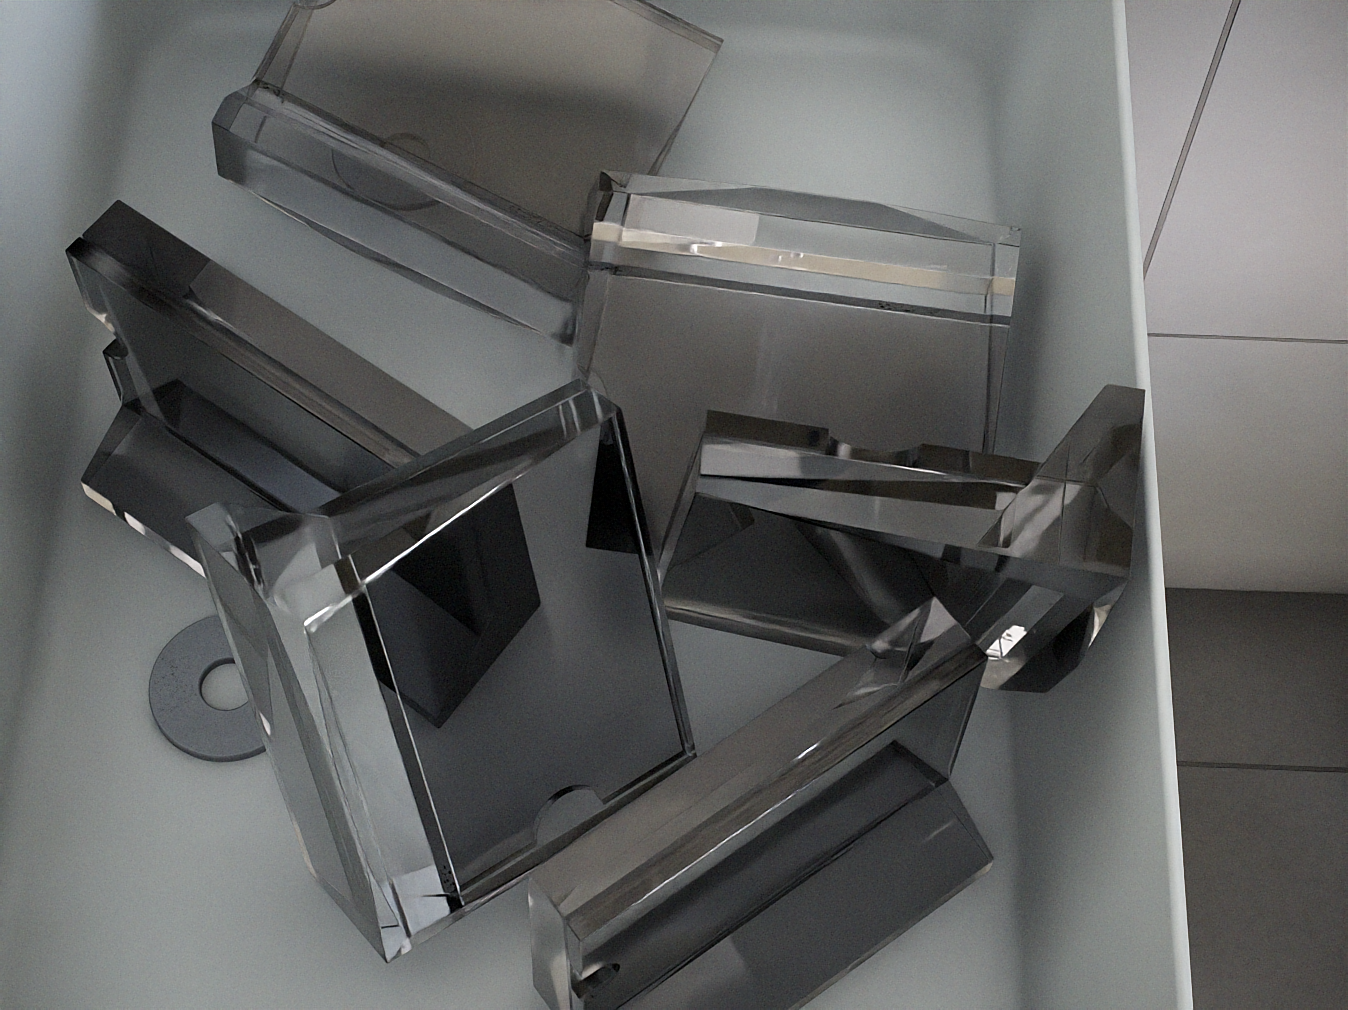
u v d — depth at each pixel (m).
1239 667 1.259
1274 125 0.924
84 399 0.601
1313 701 1.251
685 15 0.656
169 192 0.634
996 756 0.563
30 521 0.568
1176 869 0.439
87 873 0.547
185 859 0.549
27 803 0.553
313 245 0.627
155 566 0.583
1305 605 1.277
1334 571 1.256
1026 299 0.589
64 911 0.542
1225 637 1.267
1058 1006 0.504
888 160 0.643
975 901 0.547
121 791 0.556
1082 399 0.528
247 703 0.563
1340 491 1.180
